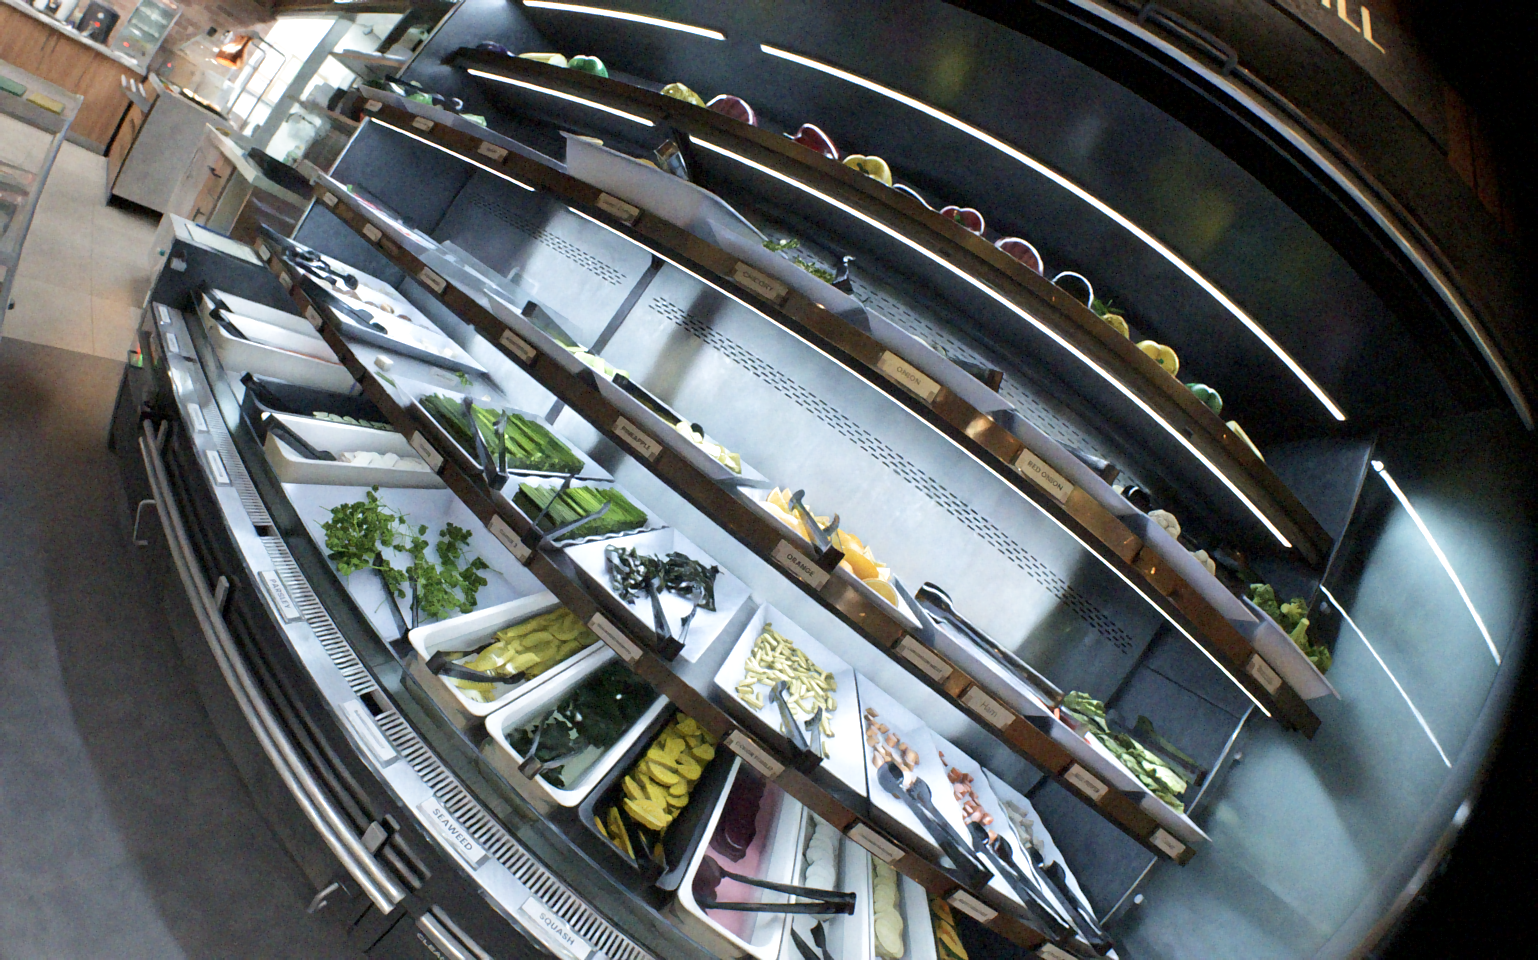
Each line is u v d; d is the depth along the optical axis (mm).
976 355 984
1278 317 469
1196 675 598
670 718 952
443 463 733
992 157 768
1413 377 258
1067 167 646
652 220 695
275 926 461
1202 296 601
